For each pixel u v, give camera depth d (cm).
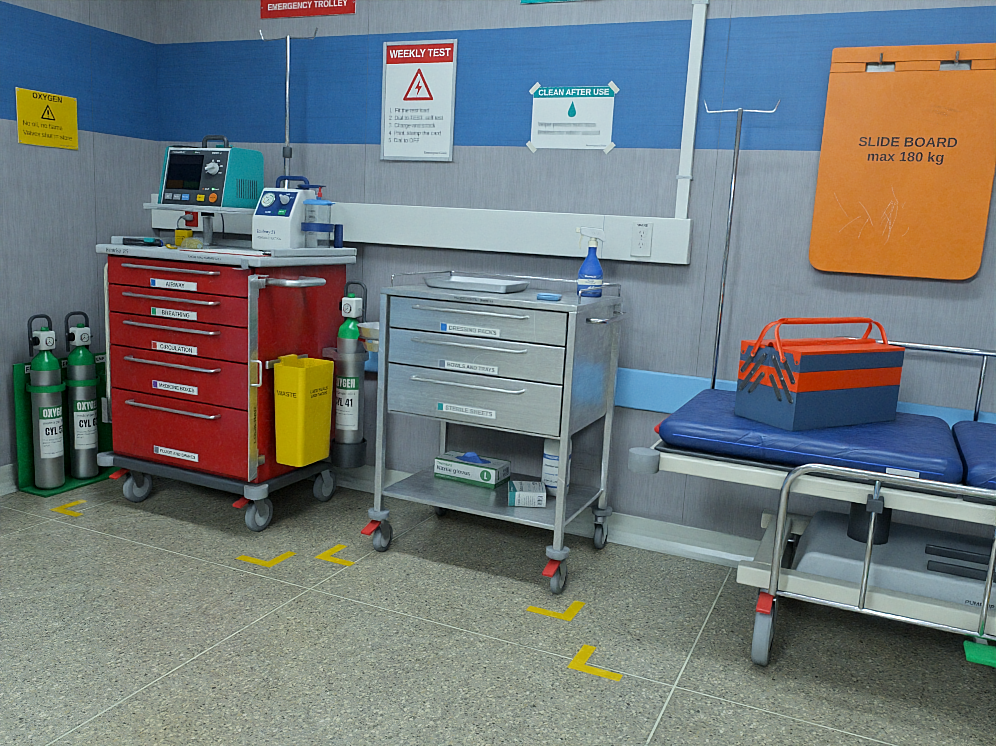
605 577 277.2
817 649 236.1
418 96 319.8
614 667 220.3
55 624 226.7
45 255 332.0
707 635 240.8
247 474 288.7
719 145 278.2
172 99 369.1
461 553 290.6
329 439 299.8
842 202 261.5
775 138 270.9
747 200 277.0
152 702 193.5
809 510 282.8
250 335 272.1
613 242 292.3
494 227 309.7
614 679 214.3
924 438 214.1
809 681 218.6
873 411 228.4
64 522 299.0
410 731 187.9
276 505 328.2
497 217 308.7
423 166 323.7
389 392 274.8
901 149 252.8
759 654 218.0
